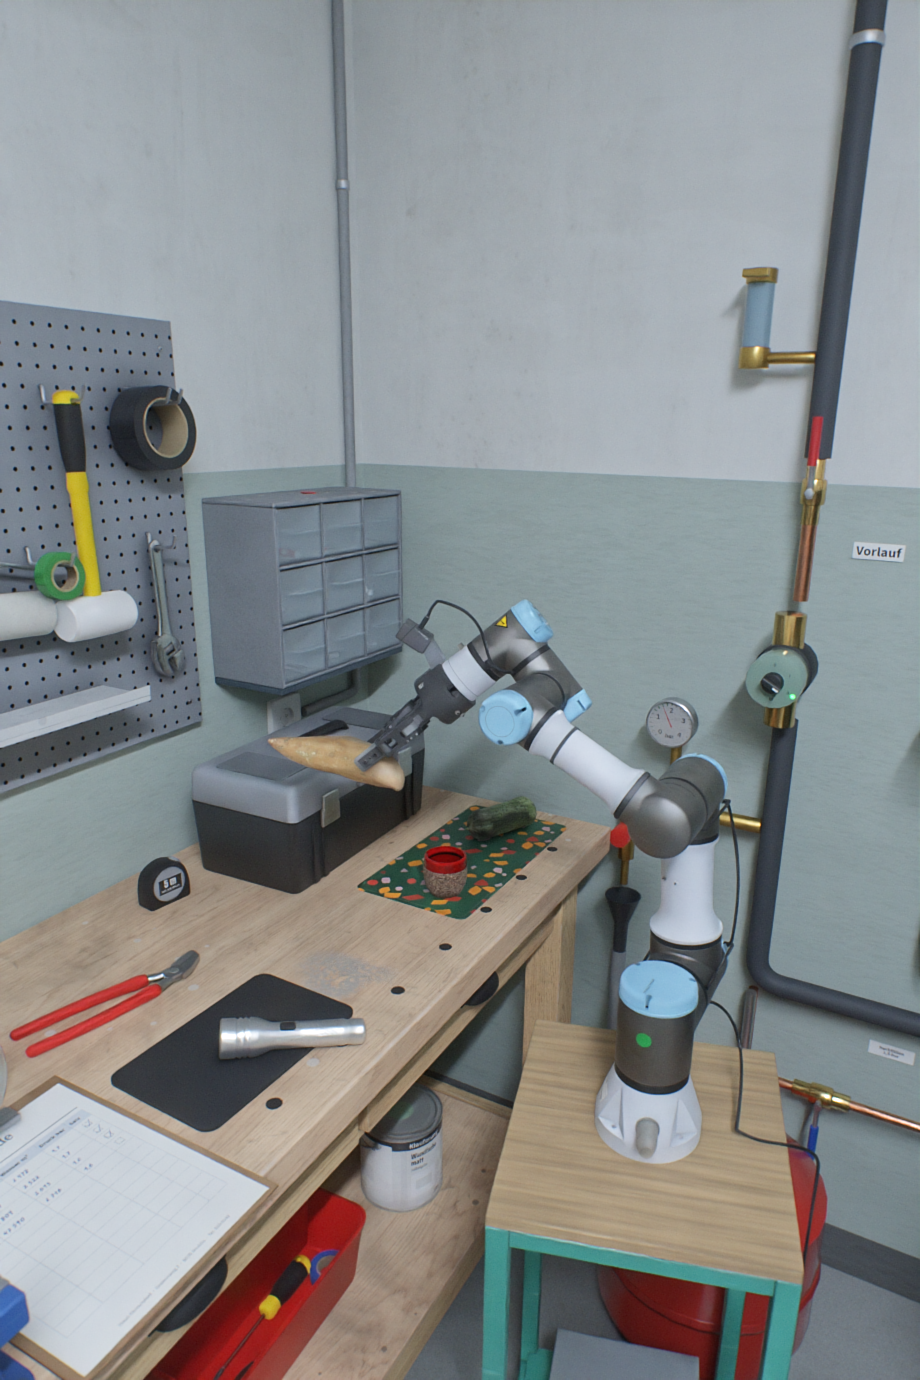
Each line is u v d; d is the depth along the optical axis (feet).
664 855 3.395
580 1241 3.268
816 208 4.513
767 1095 3.930
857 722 5.057
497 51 5.034
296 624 5.029
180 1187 2.924
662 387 5.085
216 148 4.665
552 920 5.480
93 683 4.436
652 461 5.218
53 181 3.938
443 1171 5.706
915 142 4.255
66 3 3.863
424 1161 5.360
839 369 4.479
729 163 4.641
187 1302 2.951
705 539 5.191
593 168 4.957
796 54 4.386
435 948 4.278
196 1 4.422
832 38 4.302
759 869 5.323
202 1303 2.986
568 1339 4.663
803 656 4.654
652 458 5.214
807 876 5.421
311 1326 4.612
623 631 5.569
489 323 5.463
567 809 6.082
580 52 4.836
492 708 3.512
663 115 4.727
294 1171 3.158
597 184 4.968
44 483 4.041
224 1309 4.559
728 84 4.553
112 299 4.280
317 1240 5.143
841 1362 5.422
